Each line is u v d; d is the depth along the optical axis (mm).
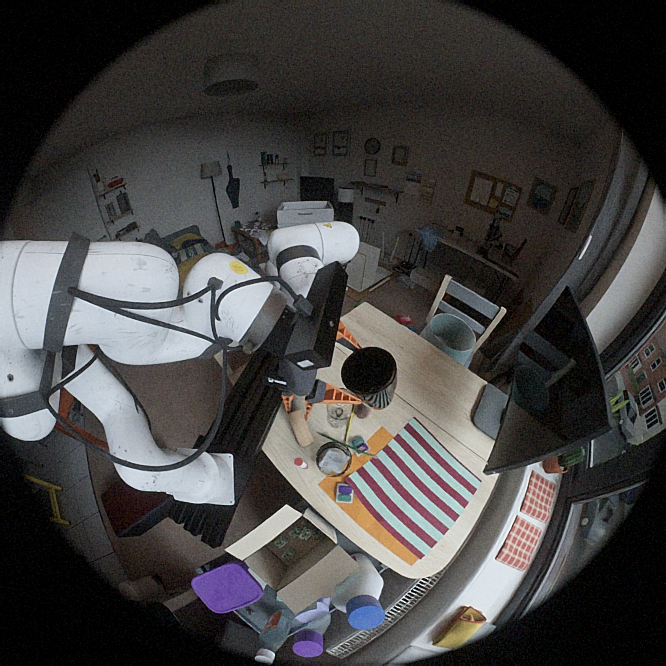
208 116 1486
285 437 471
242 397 514
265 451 438
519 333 856
